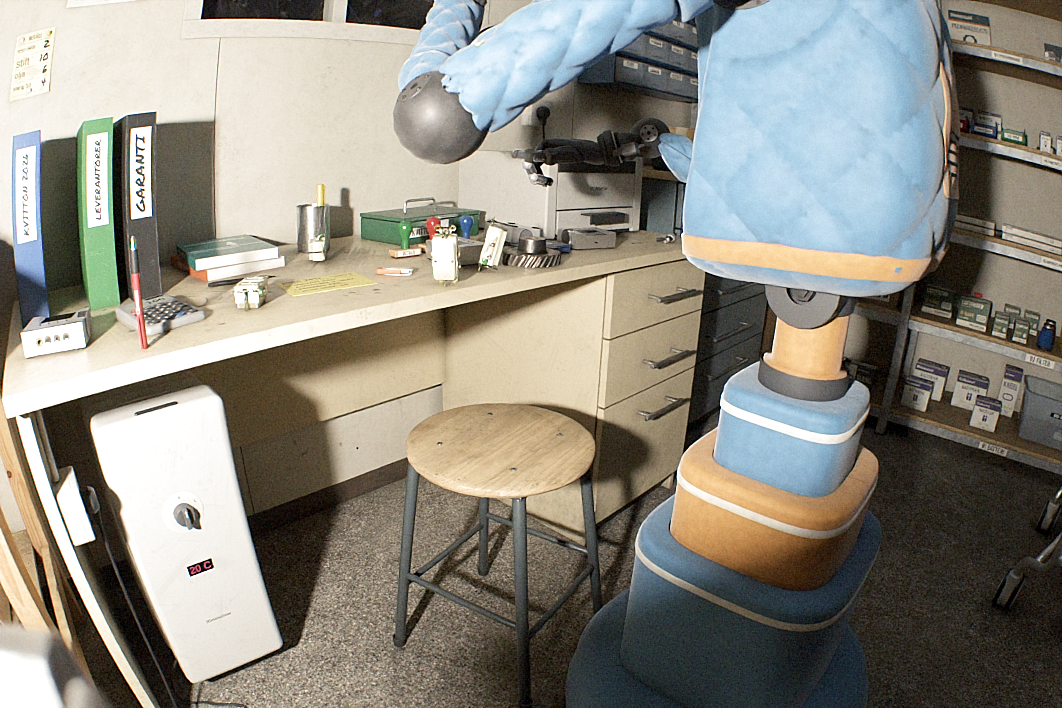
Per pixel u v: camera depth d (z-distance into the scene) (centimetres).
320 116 132.5
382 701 100.0
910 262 53.5
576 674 95.6
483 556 138.2
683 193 171.3
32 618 49.4
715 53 58.4
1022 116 185.8
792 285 64.2
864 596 131.6
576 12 47.9
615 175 155.4
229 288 93.4
